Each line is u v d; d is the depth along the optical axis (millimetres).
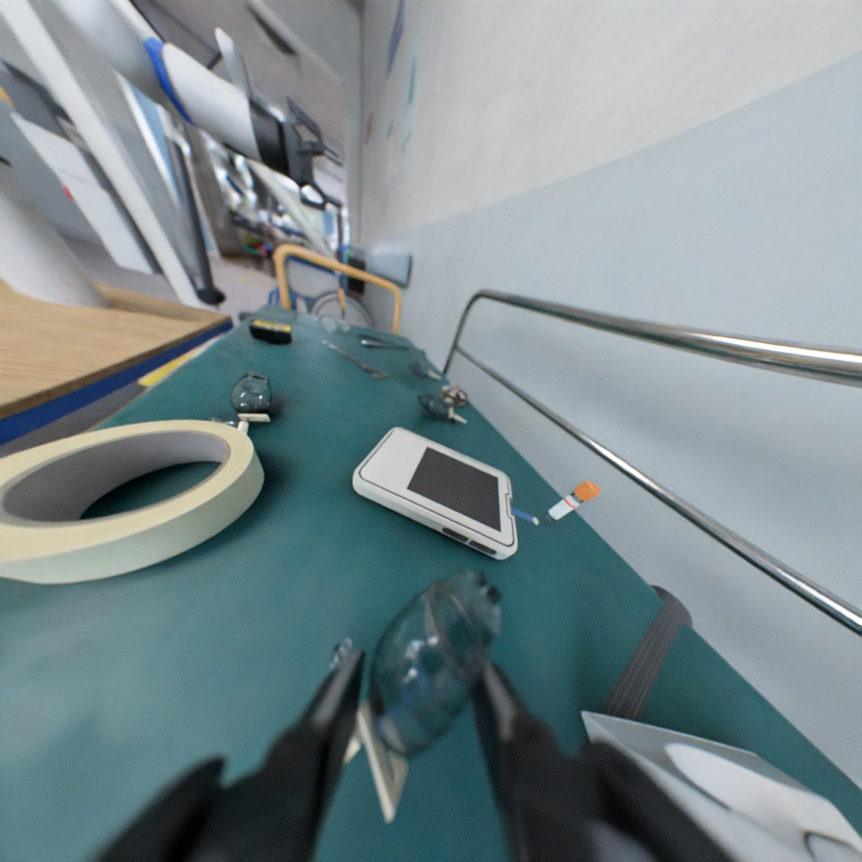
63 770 82
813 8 231
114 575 117
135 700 93
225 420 224
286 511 168
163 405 216
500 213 568
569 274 410
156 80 367
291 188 9332
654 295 306
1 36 1754
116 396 609
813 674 228
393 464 213
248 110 384
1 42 1763
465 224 711
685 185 284
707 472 269
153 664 100
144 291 1809
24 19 581
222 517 141
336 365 428
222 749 89
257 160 428
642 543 326
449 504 194
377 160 1832
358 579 146
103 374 356
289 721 97
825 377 168
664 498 239
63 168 664
